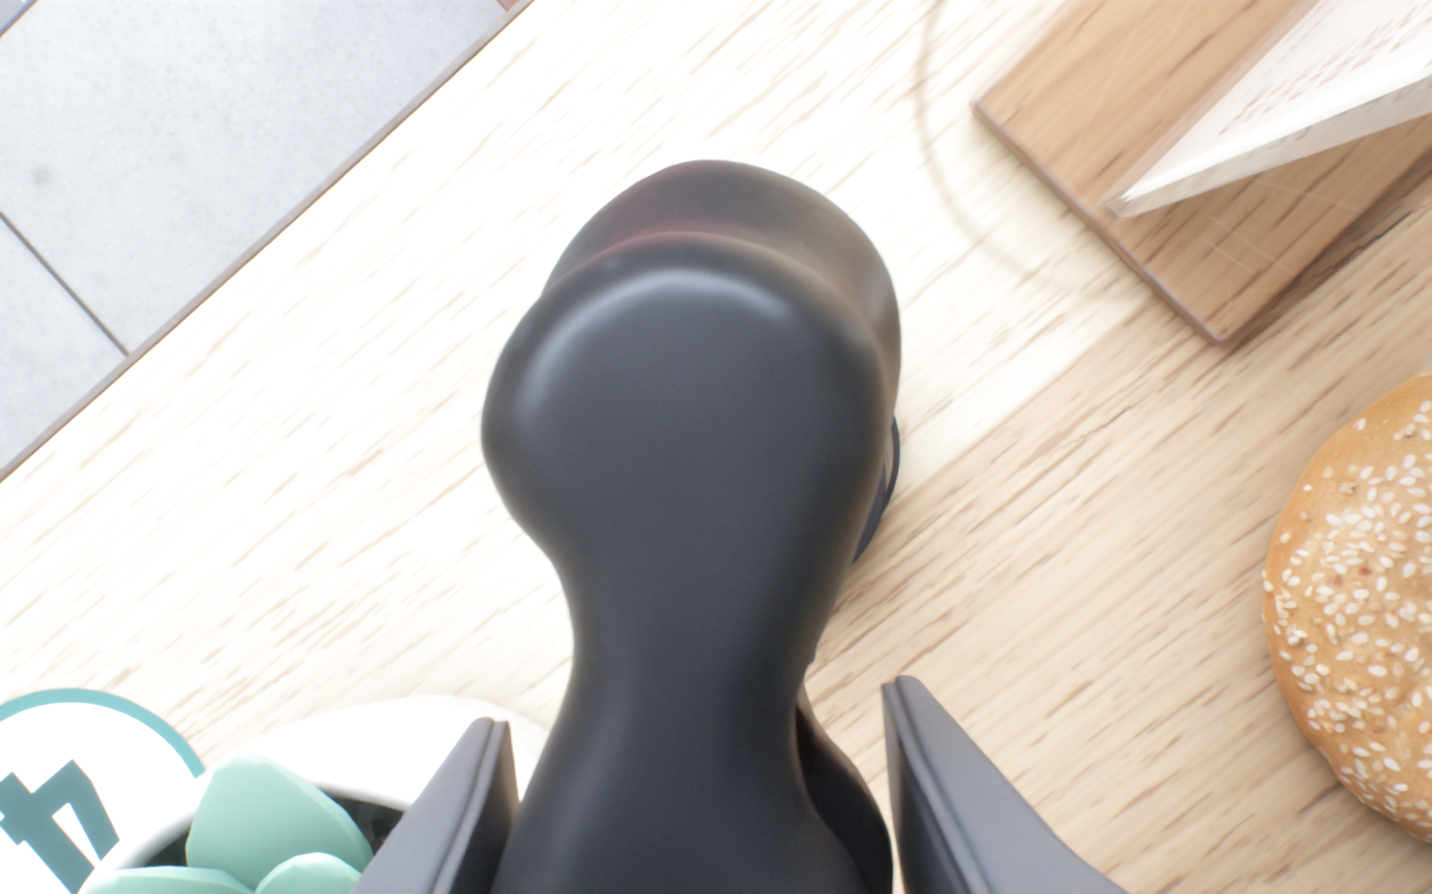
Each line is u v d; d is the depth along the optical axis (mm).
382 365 266
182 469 271
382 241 264
